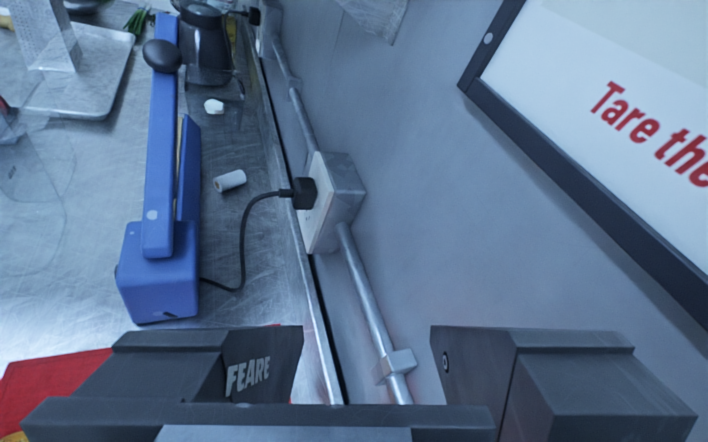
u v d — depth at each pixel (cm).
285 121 71.0
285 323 49.7
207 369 6.4
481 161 19.9
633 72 12.4
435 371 24.4
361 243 36.0
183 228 42.4
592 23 13.7
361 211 35.9
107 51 85.2
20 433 30.9
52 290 42.4
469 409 5.1
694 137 10.8
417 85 25.9
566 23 14.6
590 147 13.8
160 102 43.6
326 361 38.8
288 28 67.0
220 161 70.4
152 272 37.0
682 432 5.5
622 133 12.7
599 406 5.5
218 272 51.9
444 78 22.9
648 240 11.6
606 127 13.2
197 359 6.7
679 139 11.2
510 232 18.1
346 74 39.2
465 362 10.1
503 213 18.5
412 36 26.4
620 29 12.7
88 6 89.6
